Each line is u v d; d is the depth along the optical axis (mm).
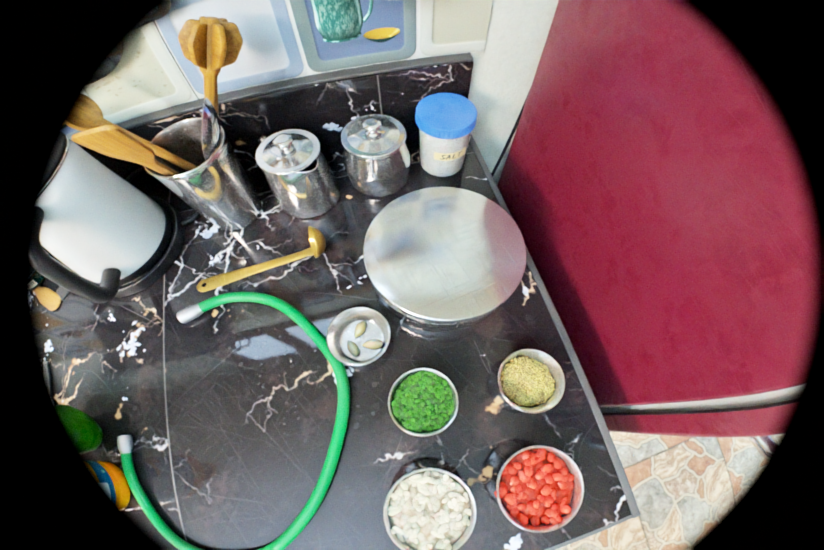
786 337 228
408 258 407
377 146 449
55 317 432
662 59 275
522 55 496
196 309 429
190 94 409
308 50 405
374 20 391
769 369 248
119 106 384
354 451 380
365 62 442
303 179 434
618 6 296
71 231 334
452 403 379
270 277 469
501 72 519
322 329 440
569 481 343
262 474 366
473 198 447
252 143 500
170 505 343
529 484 340
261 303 453
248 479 363
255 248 488
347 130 464
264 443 380
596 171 420
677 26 244
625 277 419
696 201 291
